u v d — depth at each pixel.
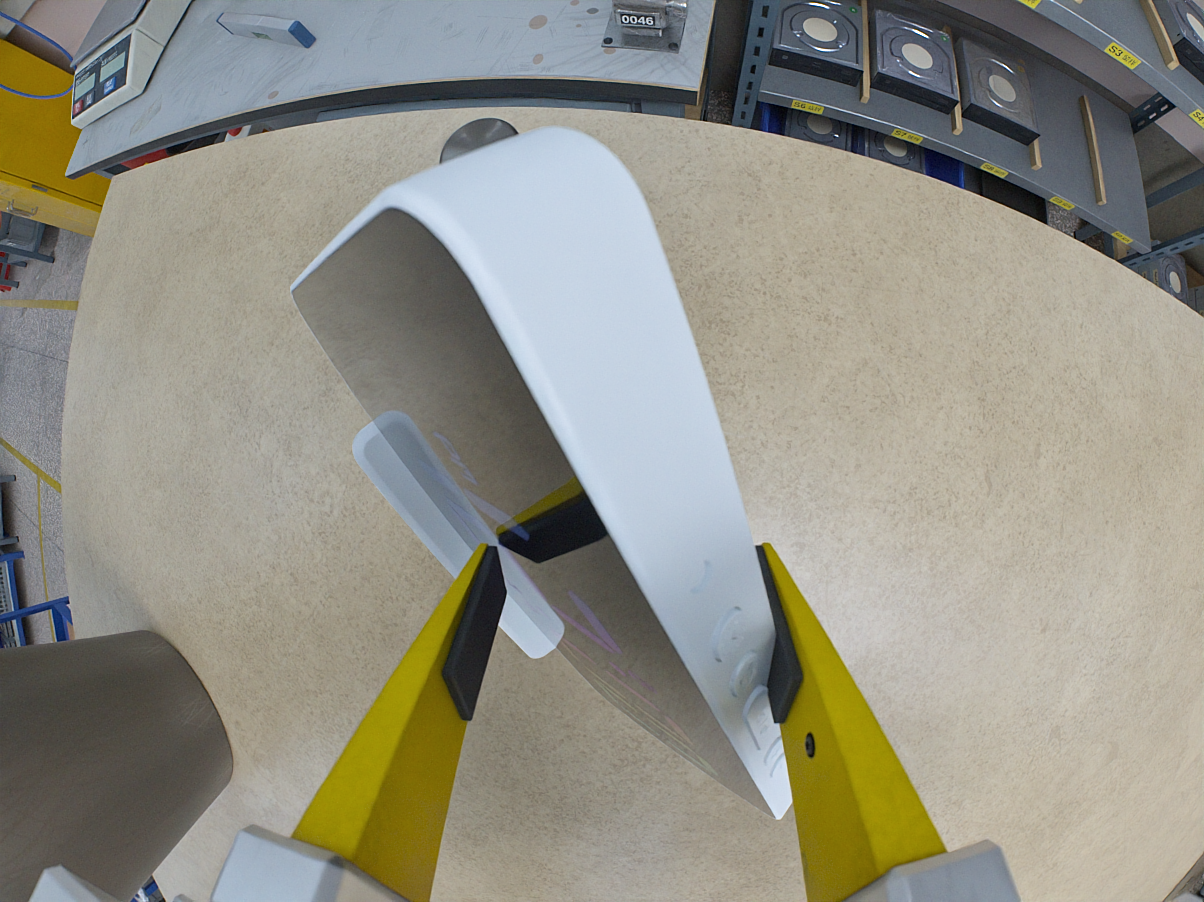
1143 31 0.206
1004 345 0.215
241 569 0.277
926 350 0.221
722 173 0.230
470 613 0.078
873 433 0.227
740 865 0.245
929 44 0.518
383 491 0.123
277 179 0.262
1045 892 0.214
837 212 0.223
